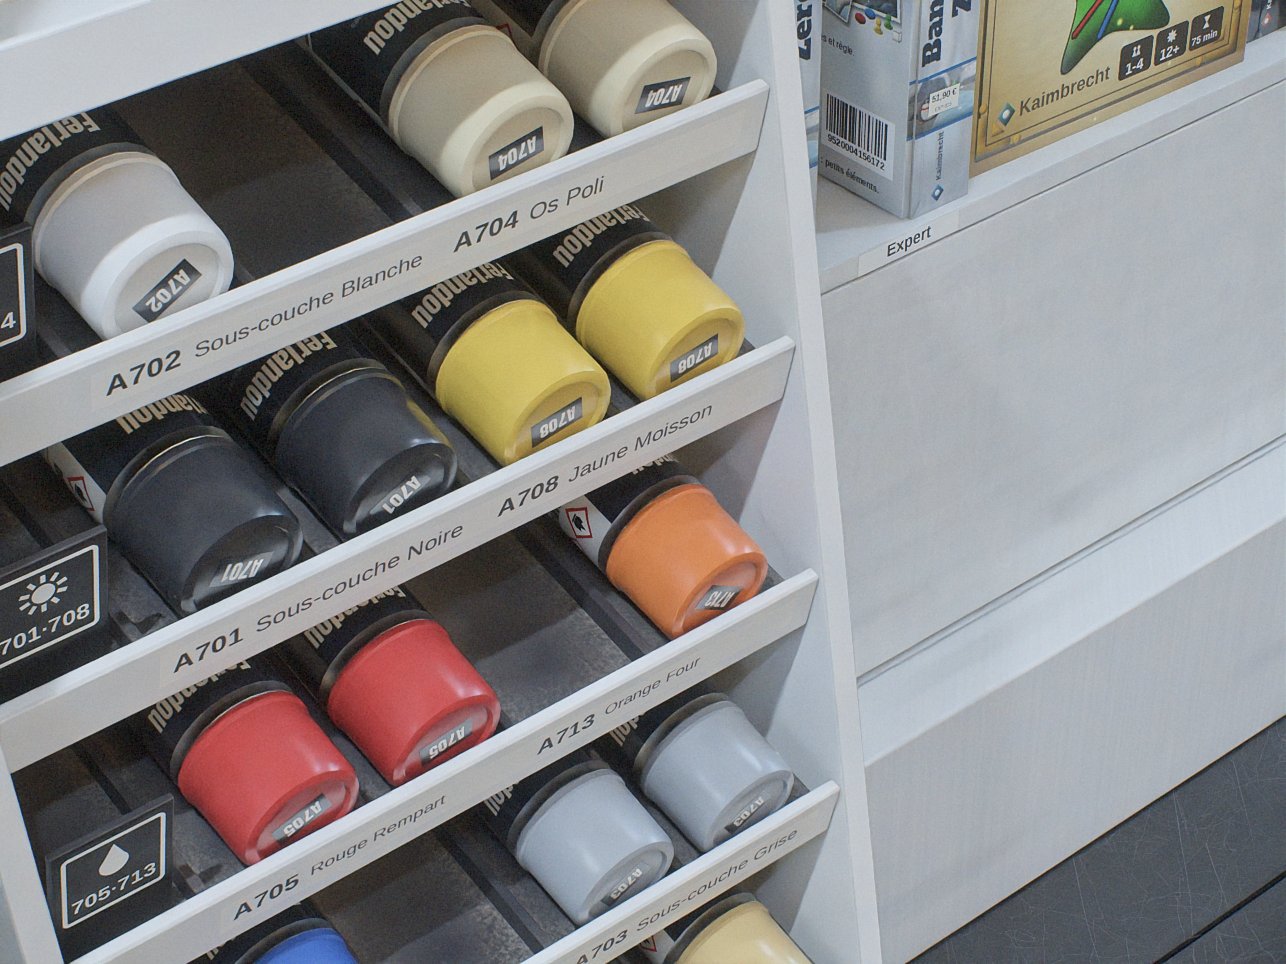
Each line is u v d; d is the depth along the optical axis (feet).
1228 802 7.409
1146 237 6.508
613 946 4.230
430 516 3.678
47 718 3.397
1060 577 6.924
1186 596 6.987
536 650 4.138
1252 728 7.597
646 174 3.765
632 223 3.960
